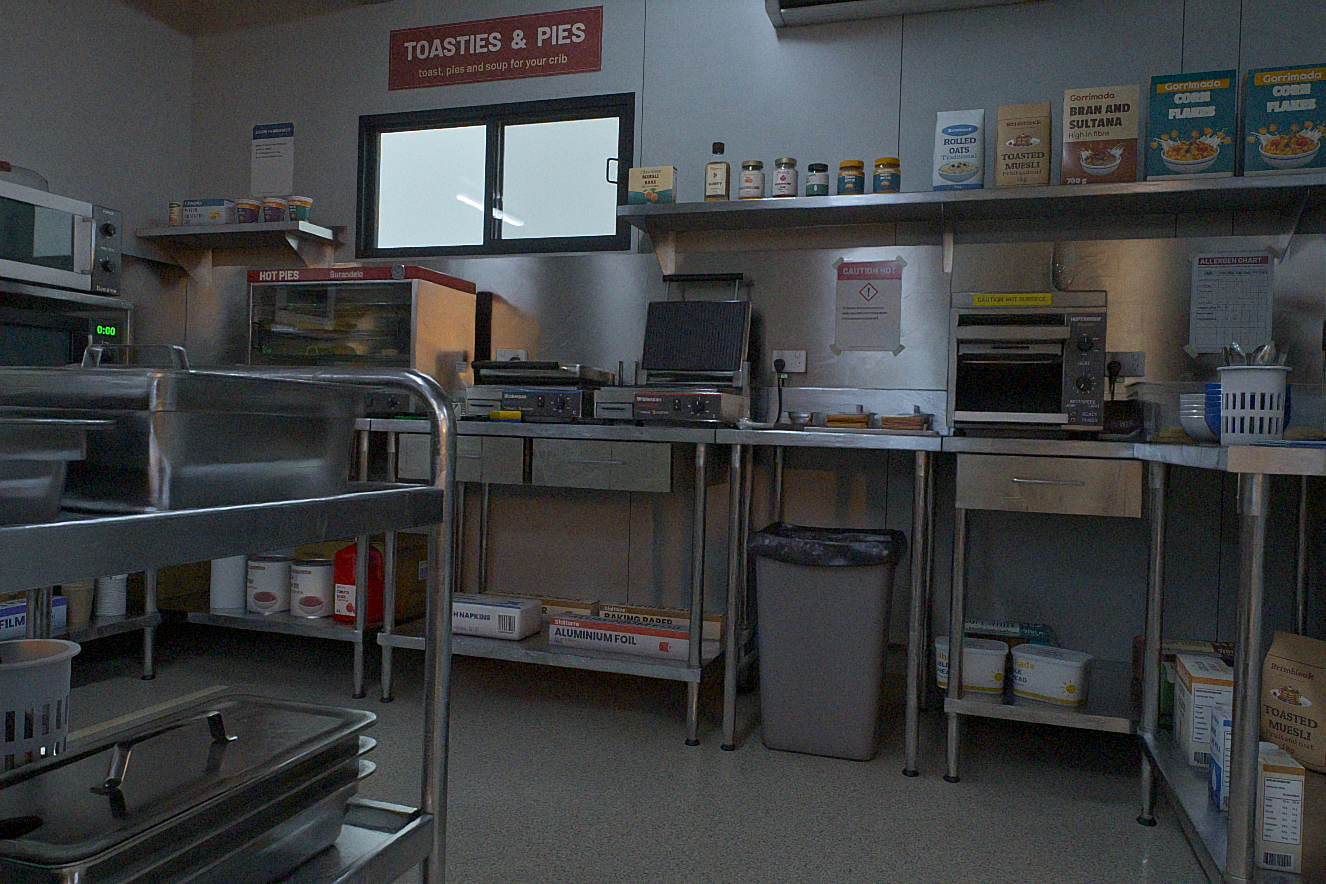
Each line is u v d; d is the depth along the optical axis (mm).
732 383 3072
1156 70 2878
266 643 3673
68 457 562
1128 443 2266
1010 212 2922
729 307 3131
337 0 3804
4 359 2826
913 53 3102
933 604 3088
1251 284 2796
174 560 581
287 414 744
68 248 3012
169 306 3962
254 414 710
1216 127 2612
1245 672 1438
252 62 3936
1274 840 1496
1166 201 2730
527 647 2827
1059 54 2964
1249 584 1436
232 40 3968
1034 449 2332
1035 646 2530
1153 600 2184
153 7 3840
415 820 865
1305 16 2756
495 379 3034
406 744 2583
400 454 2895
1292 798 1489
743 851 1992
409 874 1847
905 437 2428
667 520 3373
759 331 3263
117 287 3172
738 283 3191
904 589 3117
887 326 3126
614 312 3431
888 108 3128
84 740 2537
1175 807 1801
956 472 2419
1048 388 2794
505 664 3467
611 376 3174
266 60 3914
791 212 3013
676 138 3358
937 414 3056
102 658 3377
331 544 3379
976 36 3041
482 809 2166
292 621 3084
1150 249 2882
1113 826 2180
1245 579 1440
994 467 2357
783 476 3177
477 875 1851
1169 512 2870
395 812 883
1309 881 1463
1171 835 2140
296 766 764
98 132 3621
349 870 766
